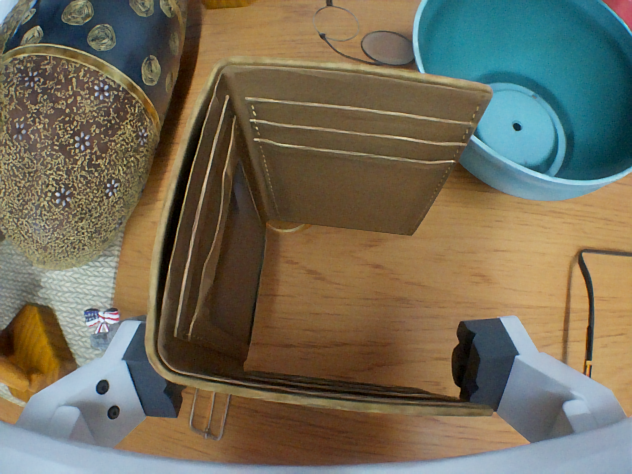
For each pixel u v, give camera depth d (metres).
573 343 0.267
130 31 0.247
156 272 0.083
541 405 0.080
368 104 0.110
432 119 0.110
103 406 0.081
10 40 0.216
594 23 0.231
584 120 0.277
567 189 0.202
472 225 0.300
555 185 0.196
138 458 0.054
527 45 0.287
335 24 0.361
